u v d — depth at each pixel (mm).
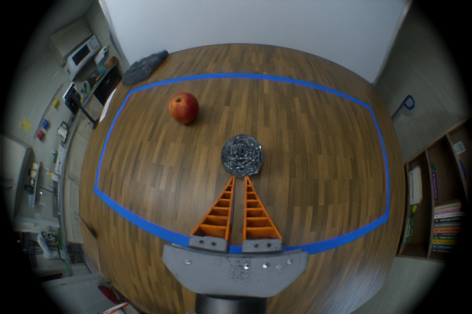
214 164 271
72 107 418
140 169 276
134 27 265
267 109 317
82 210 204
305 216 218
